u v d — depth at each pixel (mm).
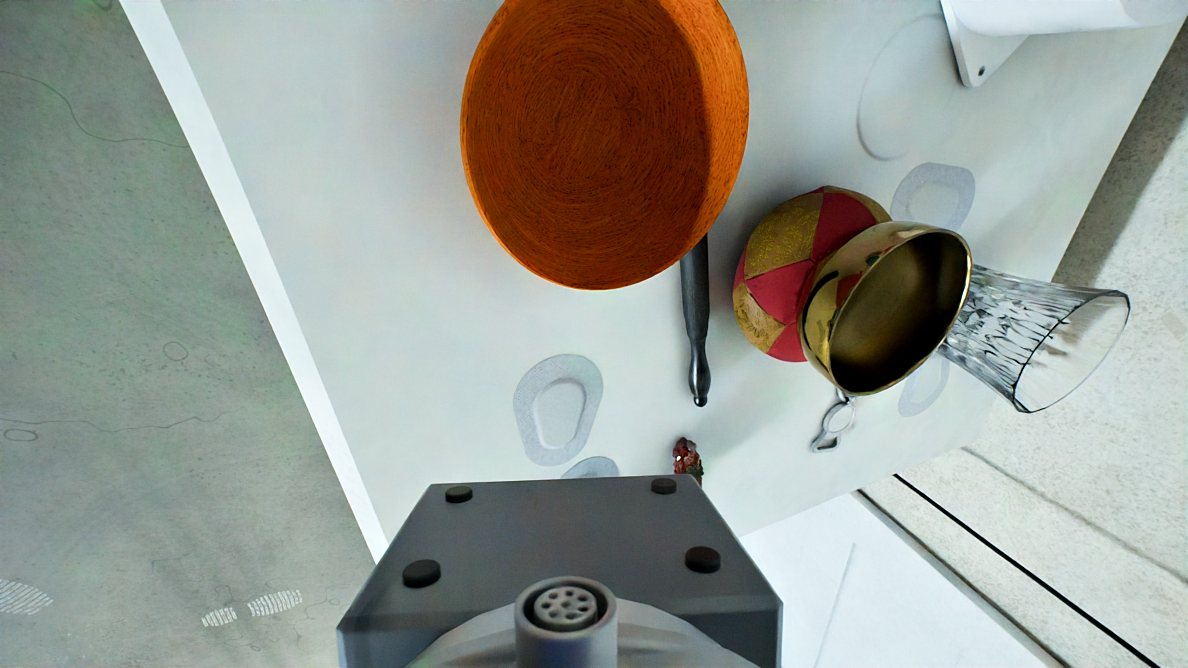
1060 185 401
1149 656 592
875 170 325
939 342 283
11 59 757
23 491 1027
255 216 213
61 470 1033
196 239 929
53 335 923
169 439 1078
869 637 1170
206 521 1196
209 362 1034
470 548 94
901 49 290
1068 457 607
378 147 217
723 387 368
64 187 836
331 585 1425
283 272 226
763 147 287
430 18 203
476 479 323
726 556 90
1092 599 626
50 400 969
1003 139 354
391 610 76
